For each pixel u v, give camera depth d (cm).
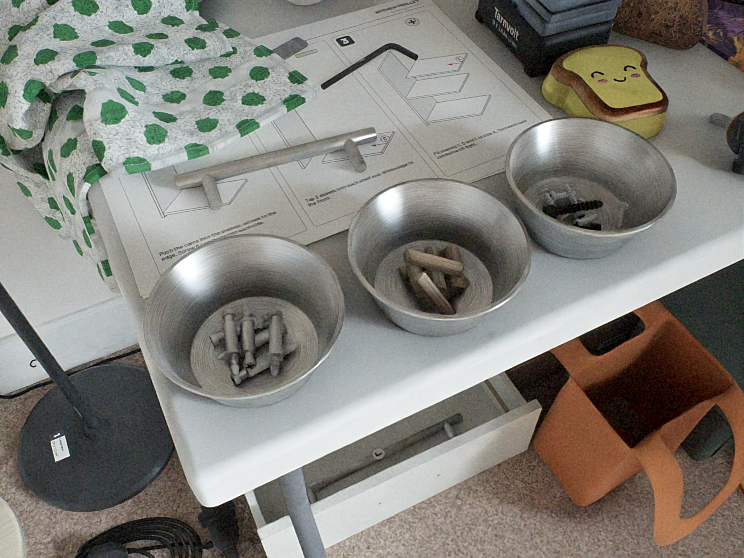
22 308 103.8
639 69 47.4
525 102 48.9
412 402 36.3
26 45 46.4
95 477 102.8
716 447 103.5
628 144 41.5
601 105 45.2
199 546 98.1
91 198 43.2
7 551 96.6
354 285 38.9
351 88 49.6
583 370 92.7
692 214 42.6
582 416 91.2
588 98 45.8
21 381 113.6
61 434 106.8
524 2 49.0
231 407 34.2
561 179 44.1
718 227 42.0
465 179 44.0
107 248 40.9
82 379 113.0
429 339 36.8
